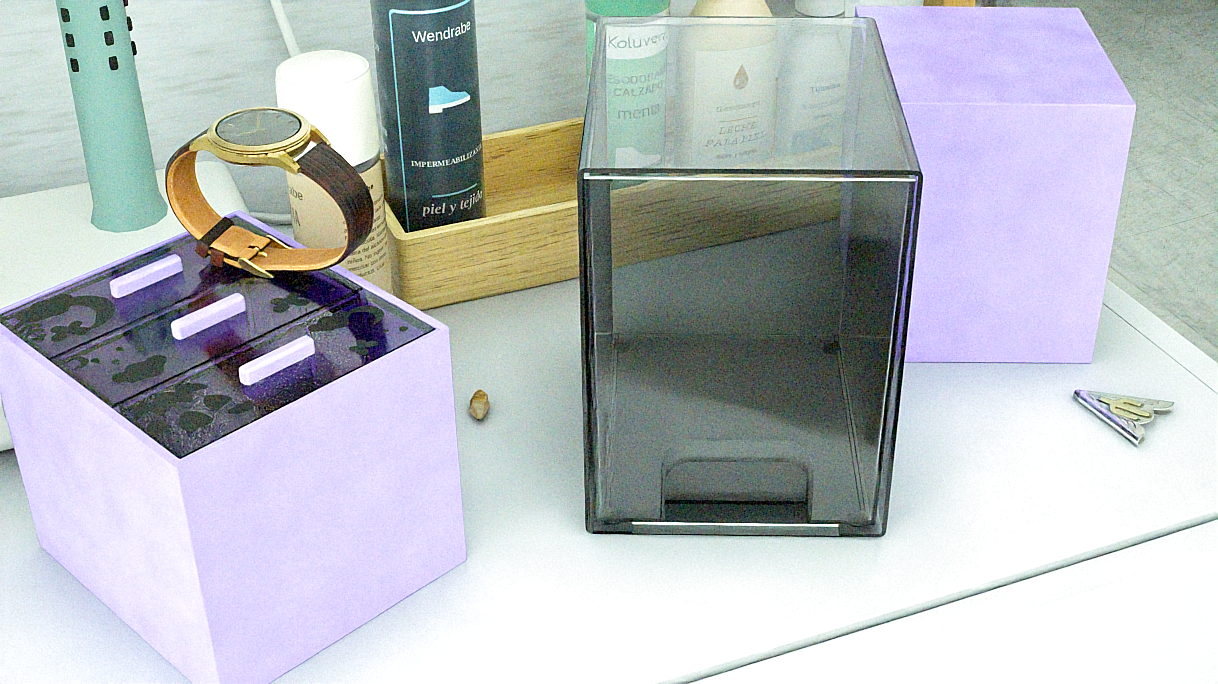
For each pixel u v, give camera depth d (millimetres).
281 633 595
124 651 616
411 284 814
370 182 738
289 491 571
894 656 615
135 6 830
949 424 738
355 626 624
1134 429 724
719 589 644
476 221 813
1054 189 728
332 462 581
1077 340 771
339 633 619
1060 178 725
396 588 634
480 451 724
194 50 854
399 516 619
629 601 638
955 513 683
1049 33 776
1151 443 723
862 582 646
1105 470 707
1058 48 760
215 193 797
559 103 956
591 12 827
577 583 648
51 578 652
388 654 614
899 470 709
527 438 732
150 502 556
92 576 635
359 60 723
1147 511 682
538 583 648
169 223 771
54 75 832
